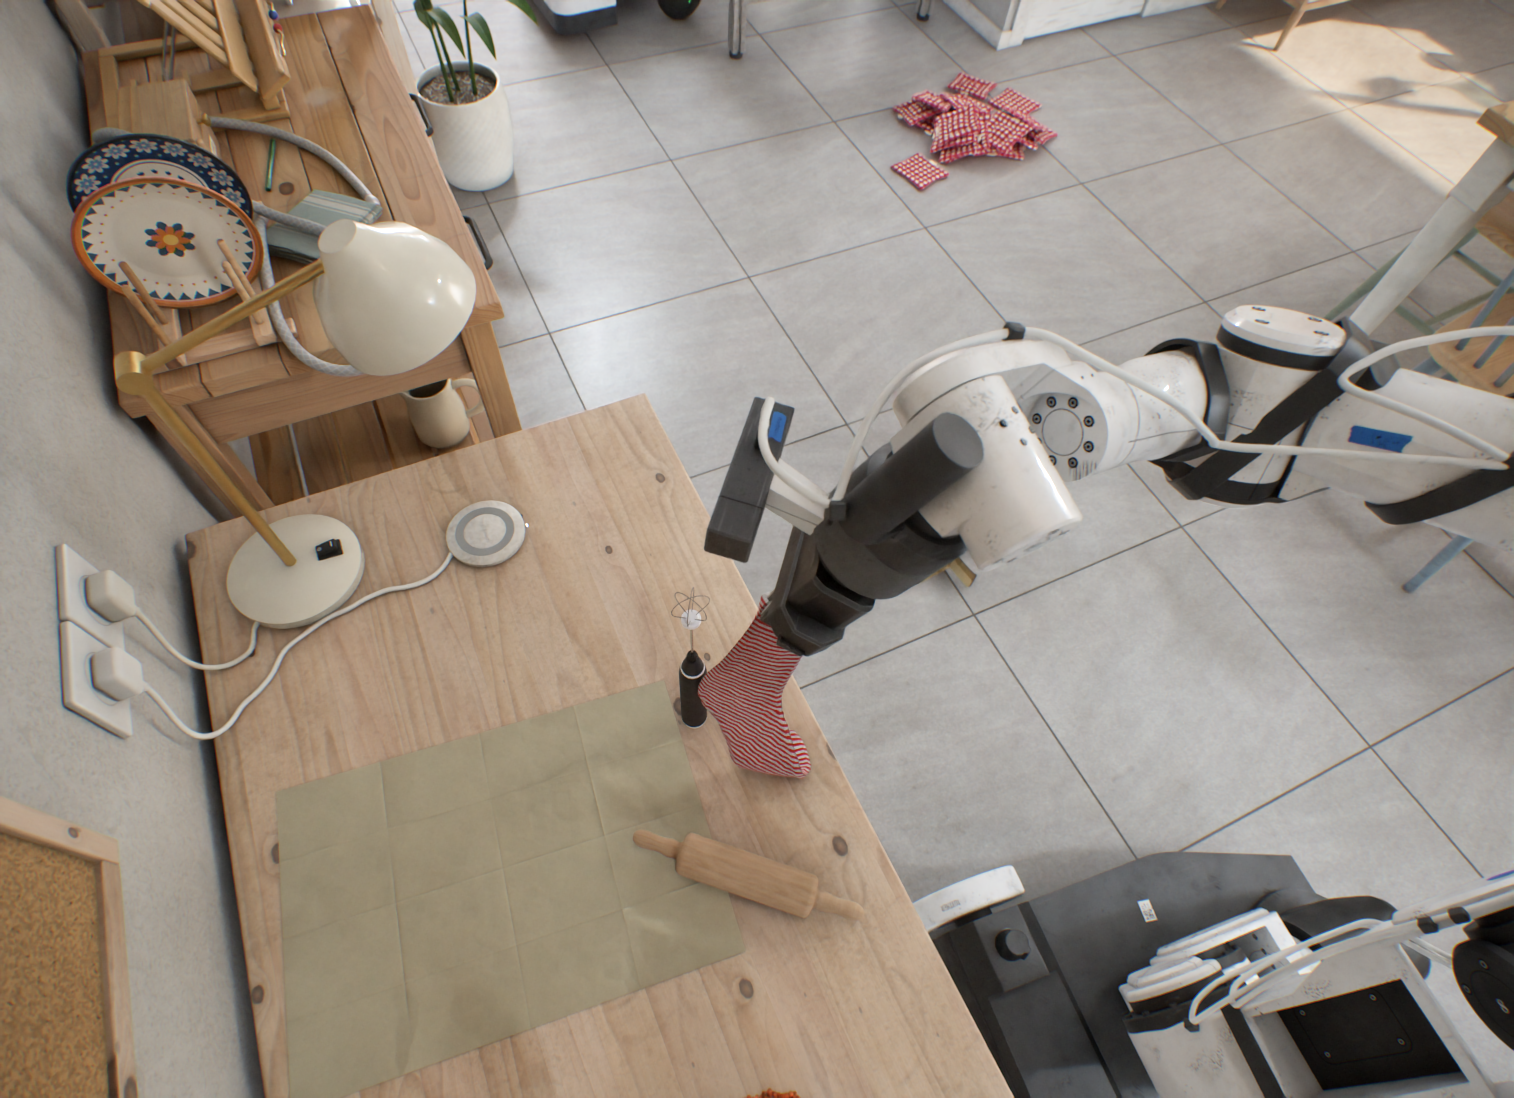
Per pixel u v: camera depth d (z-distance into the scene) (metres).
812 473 2.038
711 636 0.978
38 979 0.527
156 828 0.748
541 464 1.099
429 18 2.177
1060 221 2.588
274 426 1.124
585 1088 0.742
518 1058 0.752
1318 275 2.504
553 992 0.779
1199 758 1.699
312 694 0.922
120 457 0.962
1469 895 0.732
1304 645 1.846
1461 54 3.225
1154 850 1.600
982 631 1.831
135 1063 0.605
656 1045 0.761
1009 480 0.456
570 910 0.817
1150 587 1.908
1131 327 2.356
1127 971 1.332
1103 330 2.342
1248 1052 0.827
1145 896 1.393
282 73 1.211
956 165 2.717
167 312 1.014
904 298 2.377
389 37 1.540
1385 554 1.982
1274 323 0.559
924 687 1.756
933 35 3.137
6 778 0.582
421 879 0.826
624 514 1.063
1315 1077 0.833
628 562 1.026
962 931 1.329
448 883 0.825
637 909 0.820
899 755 1.677
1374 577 1.947
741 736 0.847
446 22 2.060
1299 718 1.754
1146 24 3.246
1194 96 2.991
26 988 0.515
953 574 1.904
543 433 1.126
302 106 1.288
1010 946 1.270
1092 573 1.921
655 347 2.237
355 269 0.690
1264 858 1.433
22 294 0.872
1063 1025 1.269
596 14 2.939
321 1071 0.740
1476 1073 0.700
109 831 0.677
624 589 1.006
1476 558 1.987
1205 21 3.277
